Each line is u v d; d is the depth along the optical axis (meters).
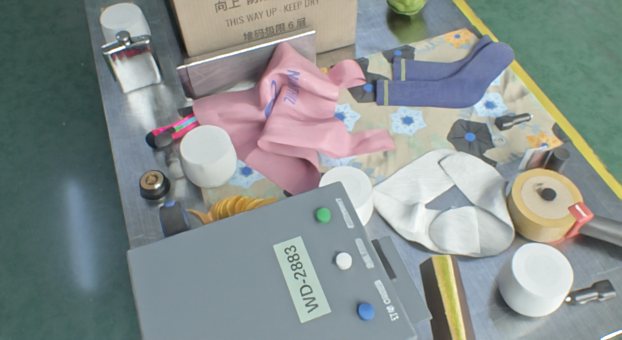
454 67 1.076
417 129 0.993
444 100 1.024
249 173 0.942
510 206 0.854
